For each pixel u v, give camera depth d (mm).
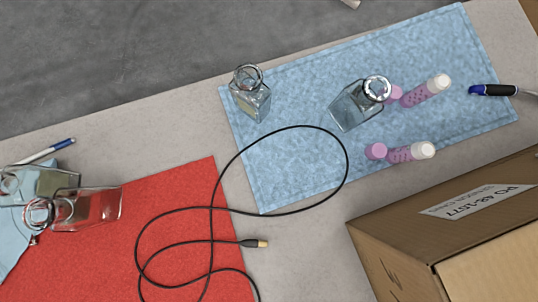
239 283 395
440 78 354
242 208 418
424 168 432
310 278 401
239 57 1321
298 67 457
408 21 475
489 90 432
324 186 421
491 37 475
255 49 1329
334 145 433
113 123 441
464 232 233
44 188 349
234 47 1330
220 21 1355
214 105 448
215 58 1319
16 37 1330
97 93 1281
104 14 1357
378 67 458
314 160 428
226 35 1341
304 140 434
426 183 428
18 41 1326
